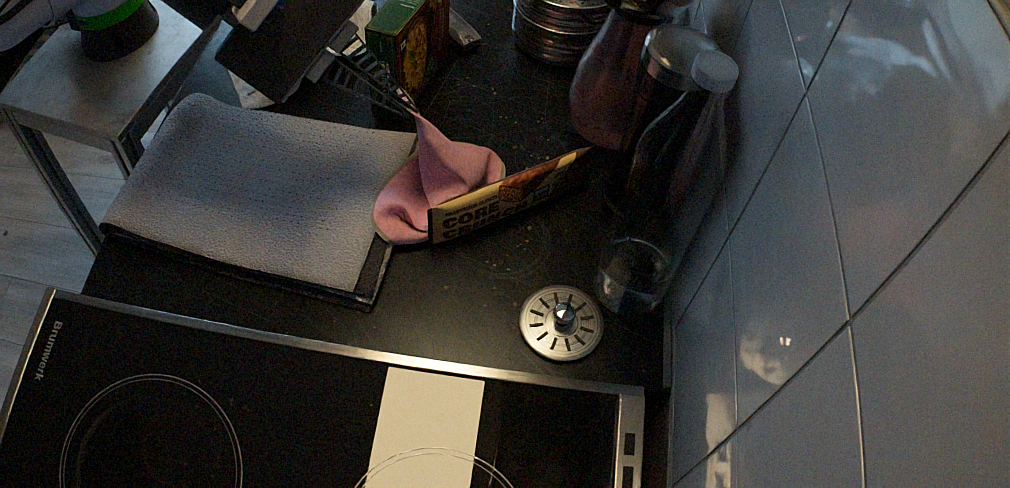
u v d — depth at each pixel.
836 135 0.337
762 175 0.454
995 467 0.173
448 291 0.660
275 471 0.535
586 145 0.775
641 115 0.583
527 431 0.576
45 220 1.700
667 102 0.552
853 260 0.304
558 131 0.782
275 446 0.546
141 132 0.973
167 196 0.665
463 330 0.639
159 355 0.578
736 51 0.540
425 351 0.624
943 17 0.231
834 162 0.337
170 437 0.538
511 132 0.775
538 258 0.688
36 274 1.604
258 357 0.588
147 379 0.563
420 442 0.562
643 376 0.628
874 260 0.283
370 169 0.702
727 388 0.464
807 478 0.313
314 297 0.640
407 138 0.733
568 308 0.629
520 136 0.773
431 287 0.660
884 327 0.266
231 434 0.547
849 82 0.324
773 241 0.418
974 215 0.208
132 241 0.650
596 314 0.652
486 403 0.587
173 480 0.517
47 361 0.557
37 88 0.959
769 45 0.458
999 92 0.194
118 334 0.583
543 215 0.717
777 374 0.379
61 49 1.014
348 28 0.551
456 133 0.768
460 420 0.576
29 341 0.564
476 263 0.679
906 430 0.234
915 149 0.254
